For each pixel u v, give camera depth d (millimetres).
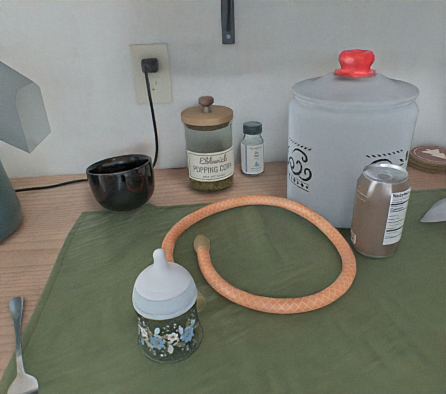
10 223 623
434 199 685
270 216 656
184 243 596
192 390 377
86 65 749
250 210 658
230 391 375
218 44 748
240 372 393
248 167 792
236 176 803
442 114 845
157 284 368
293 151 615
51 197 752
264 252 565
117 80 766
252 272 530
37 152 823
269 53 762
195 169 716
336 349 413
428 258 541
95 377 394
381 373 386
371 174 508
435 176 767
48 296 501
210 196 730
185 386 381
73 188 783
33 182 815
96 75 759
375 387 372
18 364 401
